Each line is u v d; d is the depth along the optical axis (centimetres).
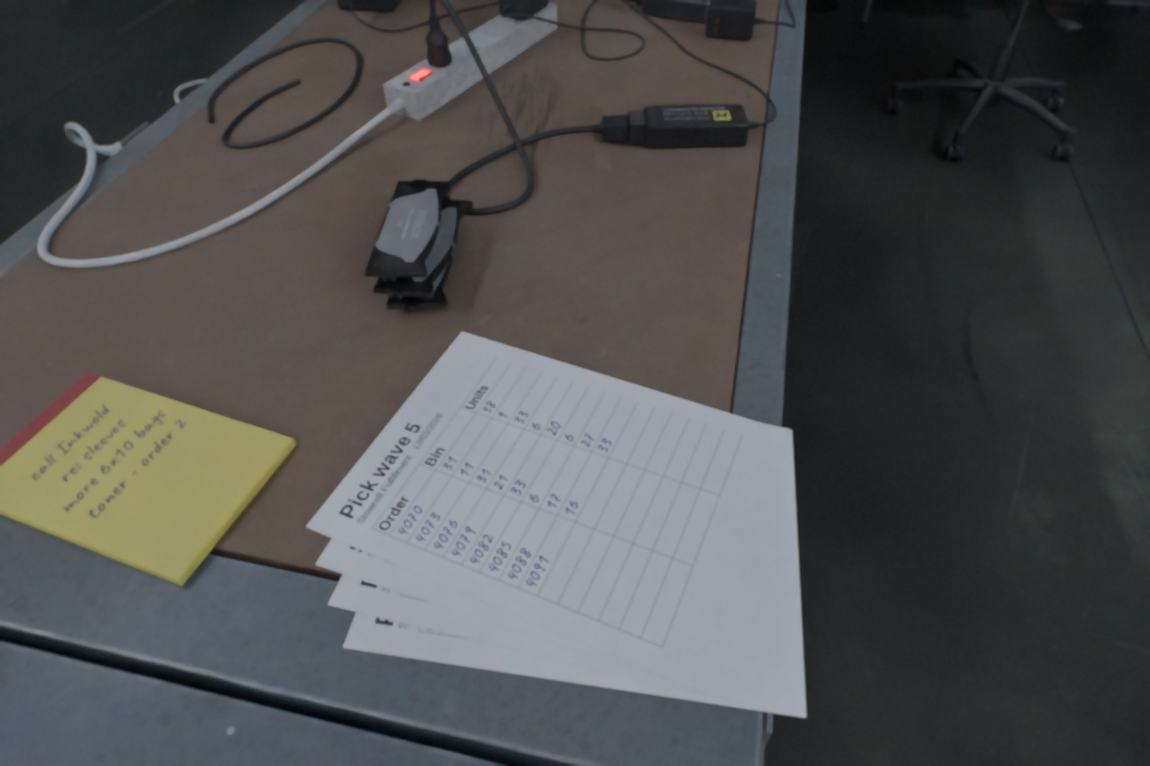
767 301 68.5
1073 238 221.1
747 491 53.8
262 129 91.6
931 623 140.3
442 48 93.3
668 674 44.9
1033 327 195.1
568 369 62.5
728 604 48.0
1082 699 130.4
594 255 73.4
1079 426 172.2
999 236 222.3
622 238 75.2
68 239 76.5
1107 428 171.7
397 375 62.6
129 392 60.7
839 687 132.4
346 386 61.8
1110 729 126.9
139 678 45.5
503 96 96.6
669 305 68.1
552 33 110.0
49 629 47.7
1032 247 218.4
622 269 71.8
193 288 70.8
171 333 66.6
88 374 62.1
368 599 48.6
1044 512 156.5
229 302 69.3
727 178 82.5
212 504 53.1
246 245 75.4
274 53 105.8
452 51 98.2
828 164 251.1
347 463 56.3
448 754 42.3
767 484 54.3
